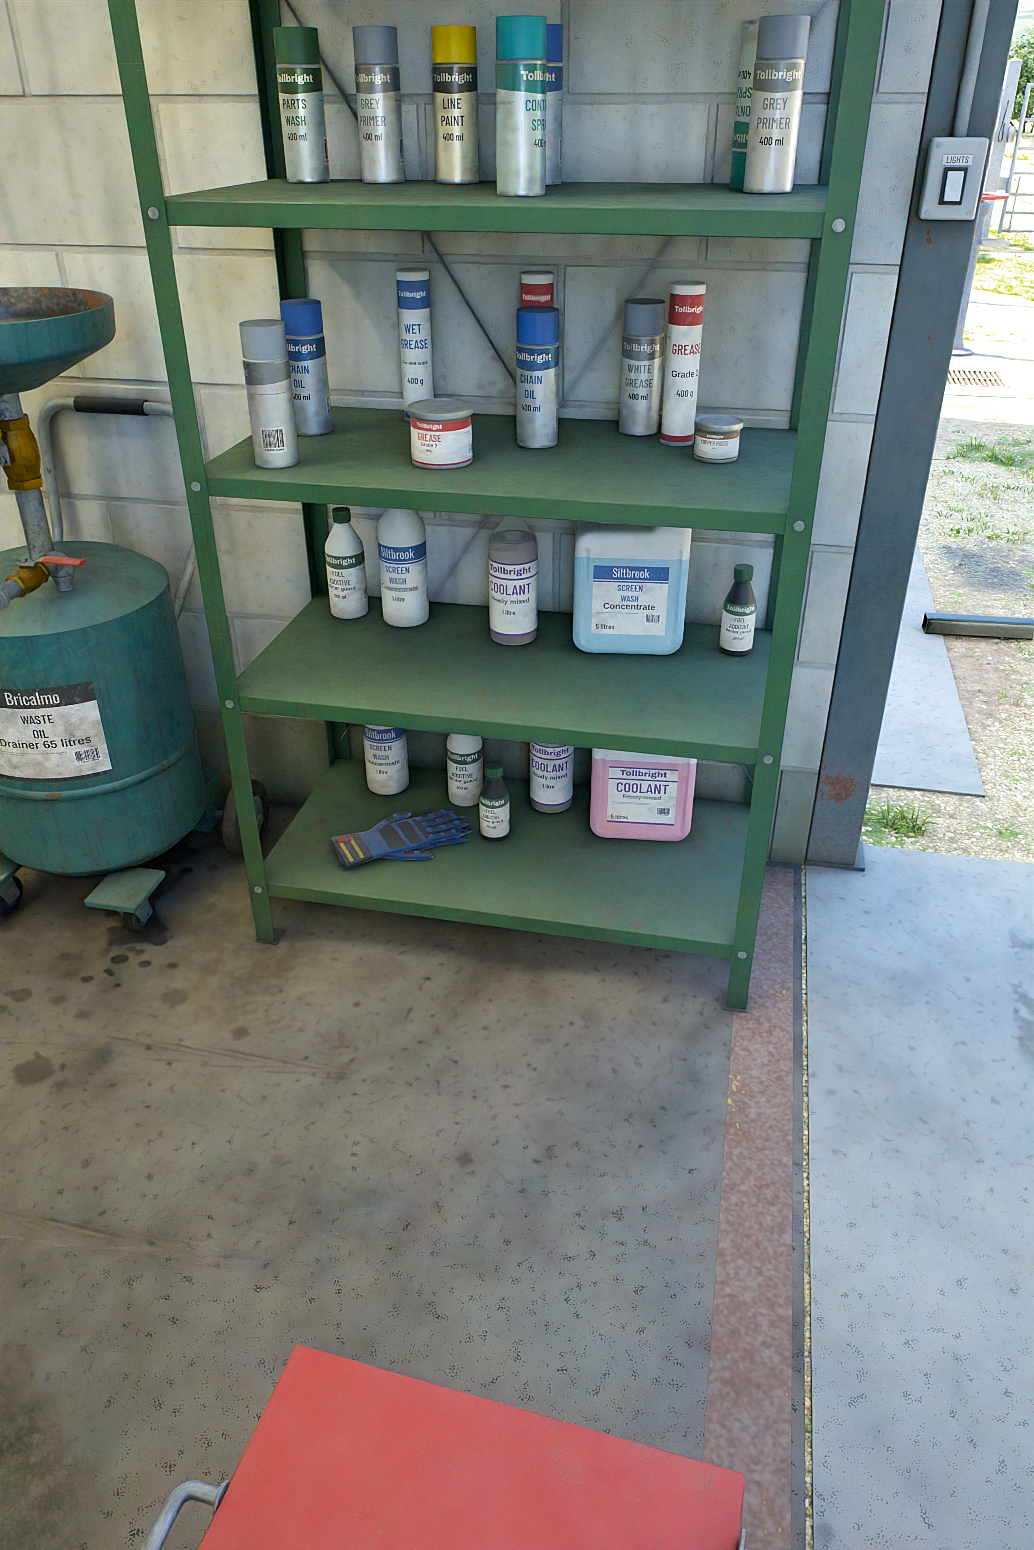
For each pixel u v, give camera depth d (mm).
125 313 1992
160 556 2232
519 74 1398
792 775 2183
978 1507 1244
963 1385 1361
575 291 1814
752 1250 1521
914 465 1840
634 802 2066
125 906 1982
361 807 2217
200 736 2441
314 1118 1719
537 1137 1687
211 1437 1311
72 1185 1614
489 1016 1908
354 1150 1667
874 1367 1381
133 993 1959
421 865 2049
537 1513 769
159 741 2000
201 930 2107
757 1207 1579
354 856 2039
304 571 2180
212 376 2017
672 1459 799
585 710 1762
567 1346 1405
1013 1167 1637
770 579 1991
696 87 1636
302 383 1766
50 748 1889
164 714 1996
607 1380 1368
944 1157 1653
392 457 1704
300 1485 785
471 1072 1799
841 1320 1434
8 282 2008
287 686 1836
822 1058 1823
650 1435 1312
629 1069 1804
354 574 2027
